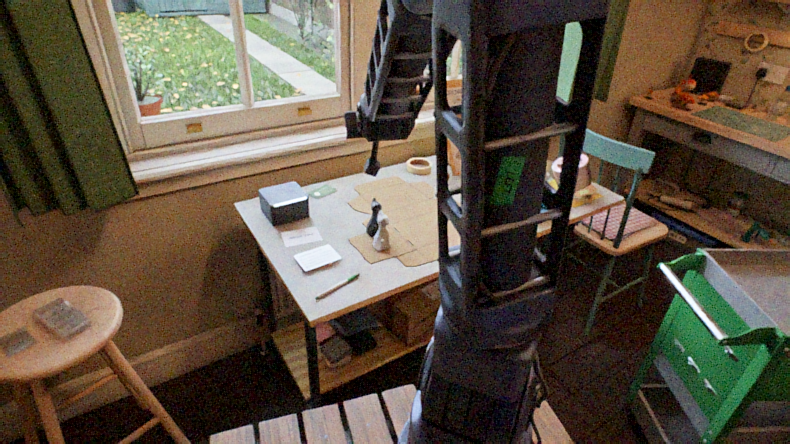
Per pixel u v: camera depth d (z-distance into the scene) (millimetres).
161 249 1546
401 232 1385
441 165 393
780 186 2598
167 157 1471
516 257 401
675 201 2728
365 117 704
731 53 2632
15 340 1100
